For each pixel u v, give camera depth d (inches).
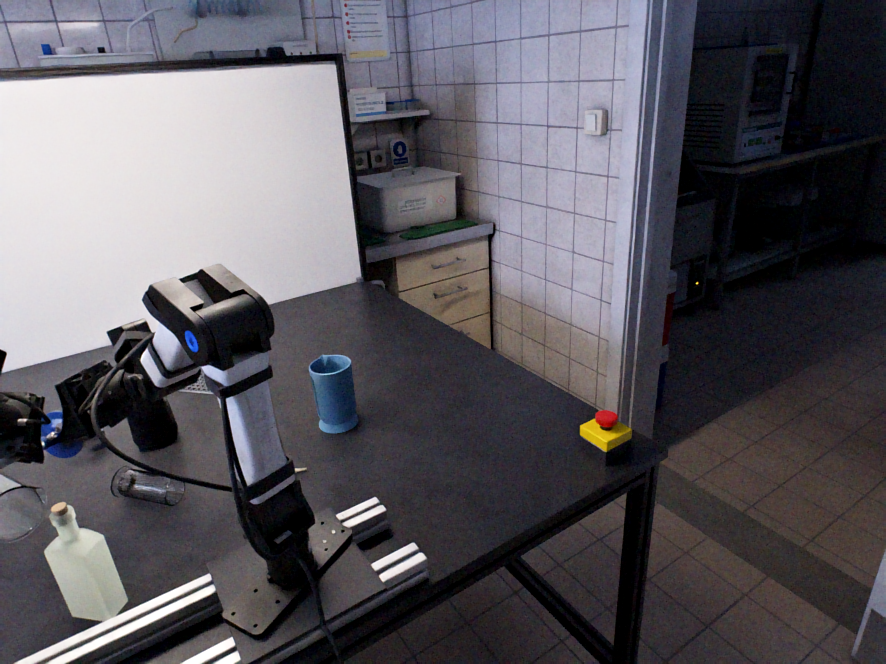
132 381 33.43
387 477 42.18
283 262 75.67
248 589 30.87
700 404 107.60
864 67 166.15
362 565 32.42
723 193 176.96
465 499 39.53
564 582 72.70
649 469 43.36
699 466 91.51
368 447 45.72
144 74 61.01
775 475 88.52
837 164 178.50
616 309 80.56
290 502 30.30
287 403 52.69
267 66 67.34
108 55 74.90
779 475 88.47
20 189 58.26
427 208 99.27
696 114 136.69
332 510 36.70
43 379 60.15
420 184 97.01
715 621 66.50
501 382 53.83
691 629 65.70
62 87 57.60
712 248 150.02
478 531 36.73
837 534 77.12
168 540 37.66
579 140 78.93
